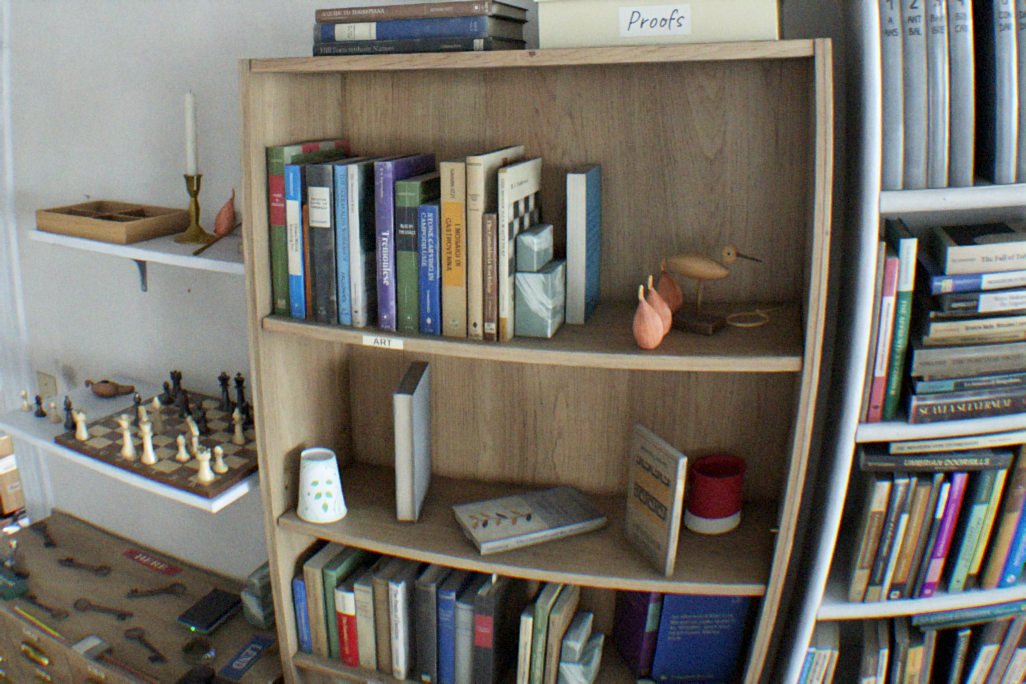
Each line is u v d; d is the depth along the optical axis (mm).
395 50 1167
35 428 1336
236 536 1565
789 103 1153
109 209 1679
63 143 1779
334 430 1366
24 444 1830
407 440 1180
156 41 1671
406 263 1134
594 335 1072
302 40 1527
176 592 1456
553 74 1304
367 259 1179
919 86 852
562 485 1259
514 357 1037
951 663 731
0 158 1855
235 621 1375
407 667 1112
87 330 1742
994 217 1006
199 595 1465
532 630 1028
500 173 1085
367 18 1187
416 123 1394
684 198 1212
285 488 1211
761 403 1138
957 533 800
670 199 1220
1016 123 796
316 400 1321
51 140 1797
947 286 811
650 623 1049
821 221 884
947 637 799
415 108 1396
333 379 1376
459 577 1130
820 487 989
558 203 1292
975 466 764
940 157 836
